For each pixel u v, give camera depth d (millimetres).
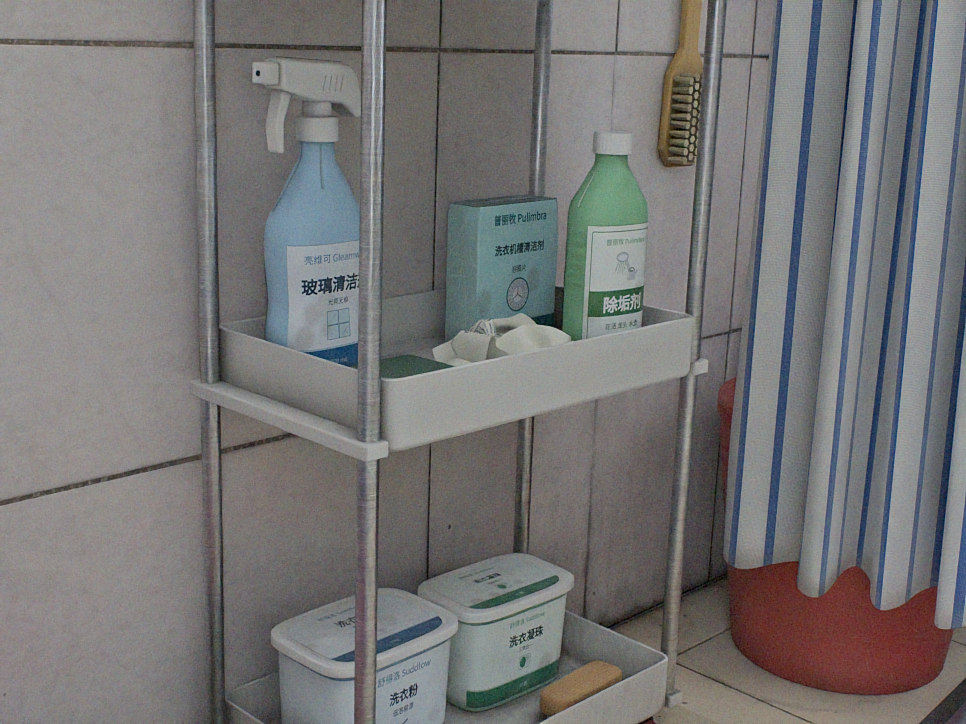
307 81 983
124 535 1051
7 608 990
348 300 1039
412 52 1167
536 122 1248
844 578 1372
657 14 1400
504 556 1305
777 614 1429
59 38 931
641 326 1187
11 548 982
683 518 1198
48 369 975
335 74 1002
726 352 1625
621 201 1105
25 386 964
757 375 1276
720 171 1539
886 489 1220
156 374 1042
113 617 1059
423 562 1307
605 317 1120
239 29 1035
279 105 974
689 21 1416
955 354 1229
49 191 948
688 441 1180
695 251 1138
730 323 1618
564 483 1444
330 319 1027
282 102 975
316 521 1194
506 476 1372
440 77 1197
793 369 1291
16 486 975
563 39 1302
